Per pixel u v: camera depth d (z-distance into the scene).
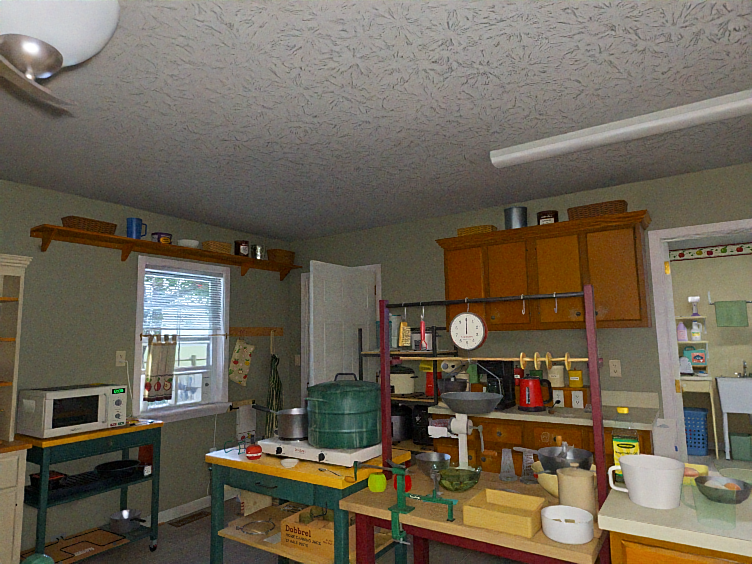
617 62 1.883
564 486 1.603
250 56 1.796
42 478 2.728
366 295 4.436
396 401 3.809
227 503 4.177
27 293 3.137
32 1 0.716
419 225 4.340
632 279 3.055
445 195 3.616
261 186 3.319
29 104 2.122
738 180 3.058
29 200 3.189
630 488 1.420
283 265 4.876
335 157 2.814
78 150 2.638
